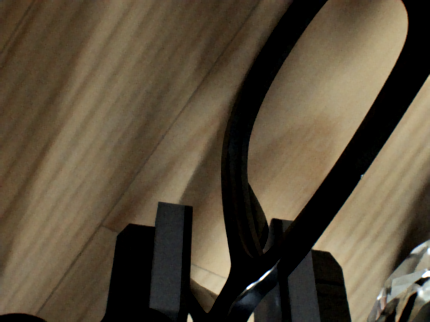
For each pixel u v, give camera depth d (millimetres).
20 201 224
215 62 217
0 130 215
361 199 244
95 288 241
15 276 234
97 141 221
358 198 244
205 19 212
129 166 226
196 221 237
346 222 247
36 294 238
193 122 223
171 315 180
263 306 207
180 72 217
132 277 193
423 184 246
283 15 215
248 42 216
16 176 221
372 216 247
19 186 222
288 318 183
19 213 226
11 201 224
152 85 217
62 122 217
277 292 192
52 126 217
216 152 229
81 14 205
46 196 225
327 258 209
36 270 234
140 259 198
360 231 249
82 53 210
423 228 253
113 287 189
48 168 222
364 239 250
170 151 226
